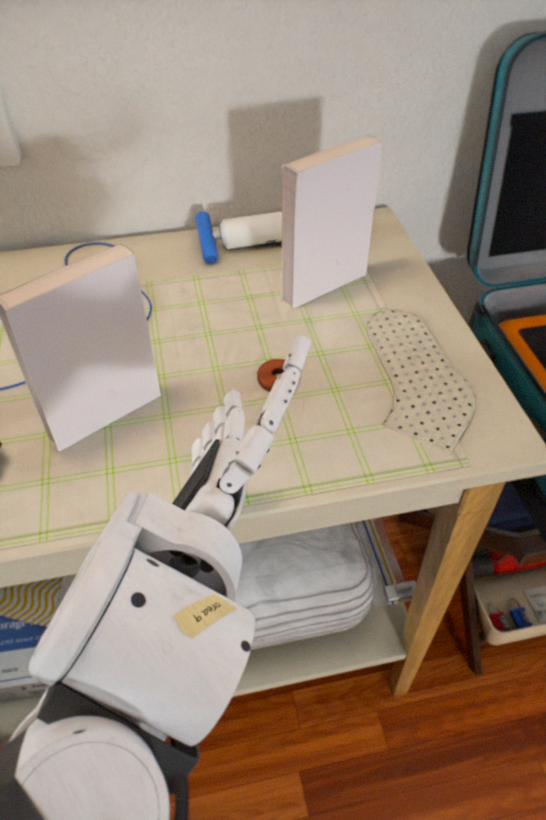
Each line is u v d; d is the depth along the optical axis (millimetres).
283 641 1048
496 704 1232
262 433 434
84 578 314
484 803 1119
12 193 897
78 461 672
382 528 1502
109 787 295
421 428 698
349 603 1008
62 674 316
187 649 321
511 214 1015
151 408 724
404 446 685
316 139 934
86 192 918
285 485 650
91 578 313
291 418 713
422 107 933
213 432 572
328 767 1159
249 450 425
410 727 1204
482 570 1295
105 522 621
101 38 784
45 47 778
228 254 935
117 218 957
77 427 678
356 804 1119
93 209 939
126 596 319
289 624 1005
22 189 896
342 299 860
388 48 863
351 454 677
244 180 956
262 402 730
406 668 1136
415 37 861
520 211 1016
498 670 1276
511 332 1031
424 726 1206
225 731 1201
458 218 1086
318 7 810
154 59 813
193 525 392
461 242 1123
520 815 1107
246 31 812
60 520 622
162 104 854
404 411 715
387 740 1189
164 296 865
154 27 788
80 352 624
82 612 306
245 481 423
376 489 647
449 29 862
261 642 1026
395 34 852
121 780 298
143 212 958
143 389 712
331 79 877
